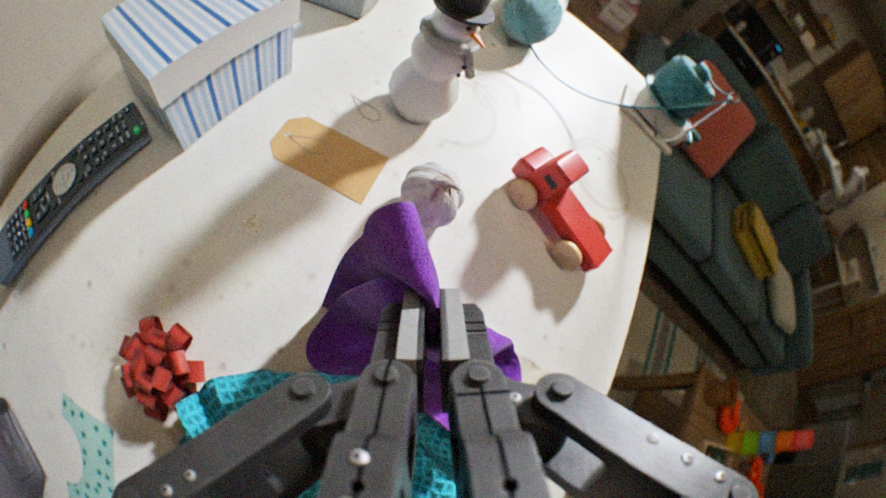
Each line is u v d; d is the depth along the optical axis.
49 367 0.108
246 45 0.189
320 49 0.290
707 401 0.772
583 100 0.422
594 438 0.055
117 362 0.143
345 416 0.065
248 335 0.192
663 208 1.049
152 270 0.175
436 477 0.166
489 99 0.347
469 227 0.282
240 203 0.217
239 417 0.054
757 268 1.125
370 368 0.073
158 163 0.197
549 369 0.265
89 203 0.161
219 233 0.205
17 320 0.098
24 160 0.127
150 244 0.180
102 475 0.102
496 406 0.064
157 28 0.140
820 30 1.273
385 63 0.313
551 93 0.397
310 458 0.066
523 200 0.294
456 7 0.192
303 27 0.292
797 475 0.933
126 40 0.127
